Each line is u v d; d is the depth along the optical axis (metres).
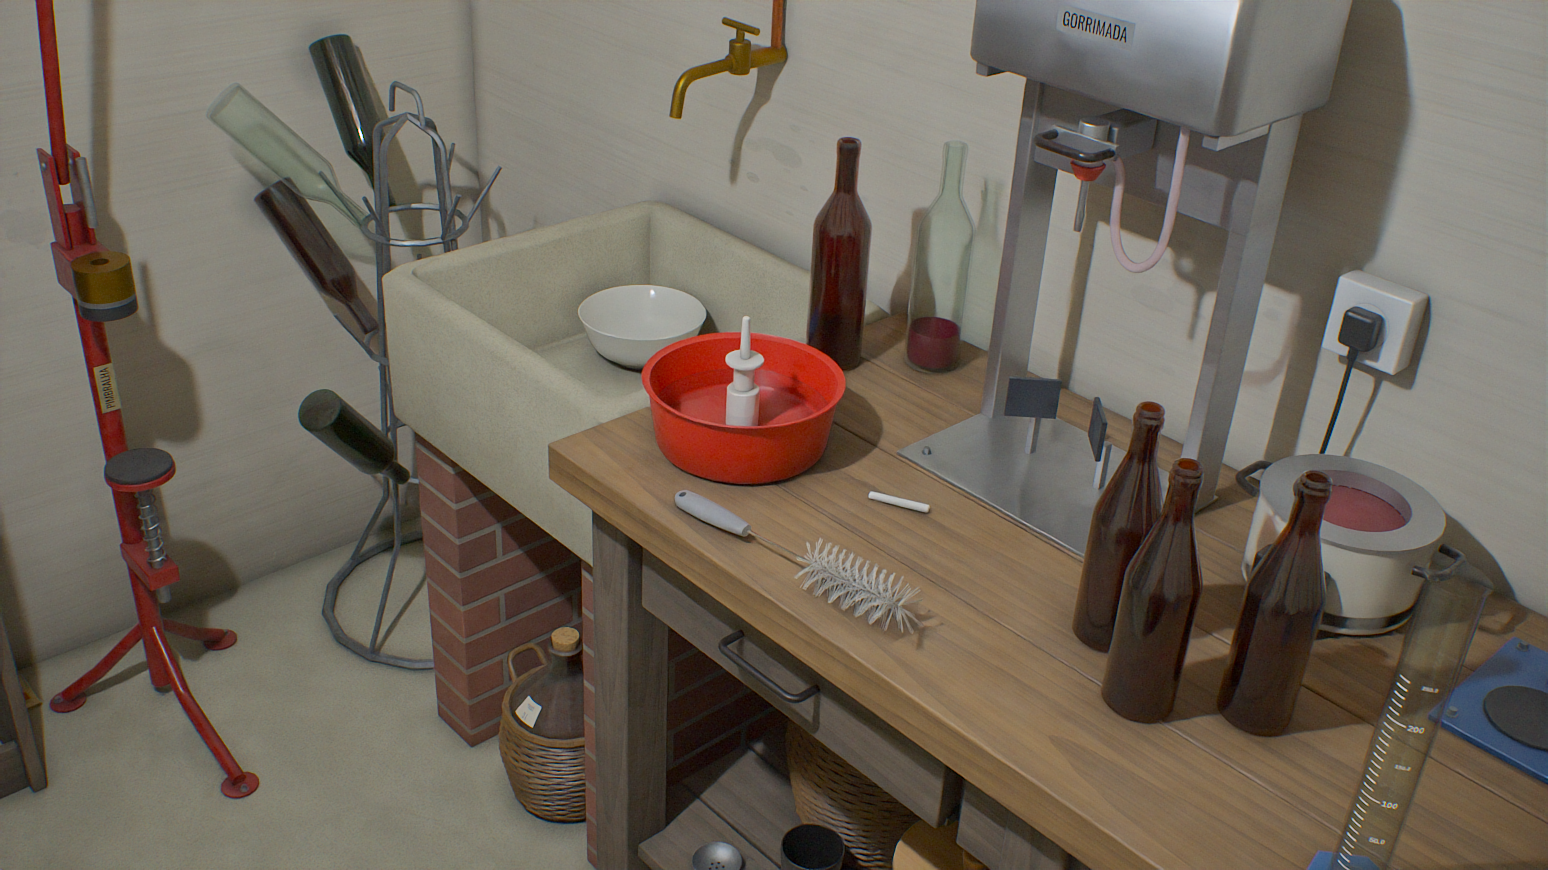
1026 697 1.358
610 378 2.268
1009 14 1.479
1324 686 1.392
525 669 2.515
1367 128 1.506
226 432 2.714
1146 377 1.814
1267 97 1.363
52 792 2.364
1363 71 1.491
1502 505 1.521
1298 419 1.671
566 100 2.565
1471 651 1.452
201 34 2.389
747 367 1.663
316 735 2.512
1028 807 1.277
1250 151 1.436
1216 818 1.232
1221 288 1.508
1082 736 1.314
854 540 1.570
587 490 1.679
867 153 2.056
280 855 2.273
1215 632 1.459
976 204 1.934
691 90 2.301
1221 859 1.192
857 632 1.431
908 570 1.527
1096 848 1.228
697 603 1.664
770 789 2.096
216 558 2.808
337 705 2.581
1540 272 1.421
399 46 2.640
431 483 2.297
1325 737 1.329
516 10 2.596
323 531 2.955
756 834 2.019
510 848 2.310
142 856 2.257
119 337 2.500
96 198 2.379
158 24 2.335
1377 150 1.506
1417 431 1.567
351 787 2.408
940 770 1.427
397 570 2.939
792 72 2.119
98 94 2.315
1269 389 1.688
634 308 2.383
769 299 2.228
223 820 2.331
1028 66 1.481
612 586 1.785
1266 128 1.411
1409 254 1.514
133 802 2.354
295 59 2.516
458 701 2.483
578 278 2.338
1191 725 1.335
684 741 2.157
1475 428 1.518
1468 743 1.330
